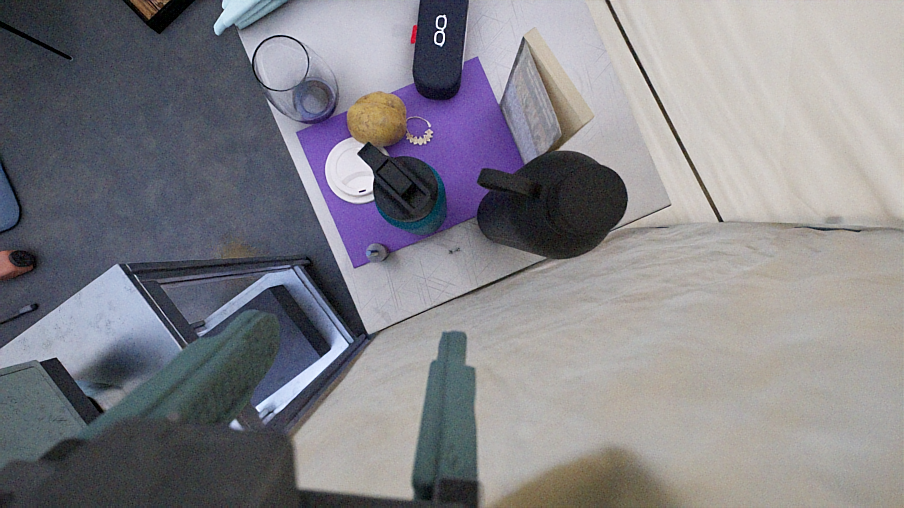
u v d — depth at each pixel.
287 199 1.374
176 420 0.063
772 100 0.439
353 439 0.413
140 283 0.612
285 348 1.123
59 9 1.359
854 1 0.298
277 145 1.374
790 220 0.521
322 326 1.225
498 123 0.510
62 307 0.590
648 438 0.230
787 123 0.436
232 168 1.370
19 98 1.355
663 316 0.400
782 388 0.223
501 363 0.459
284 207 1.374
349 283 0.508
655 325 0.389
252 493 0.050
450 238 0.511
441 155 0.508
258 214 1.372
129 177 1.363
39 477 0.069
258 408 1.231
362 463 0.349
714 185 0.656
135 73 1.364
